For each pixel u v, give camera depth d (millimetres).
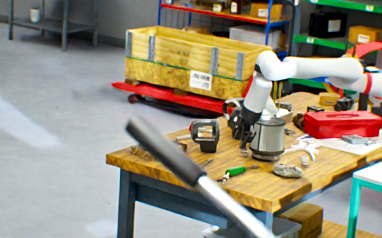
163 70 7698
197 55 7477
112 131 7056
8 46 9957
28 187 5727
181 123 7412
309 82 8561
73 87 8347
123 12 10237
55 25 10164
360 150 3908
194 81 7537
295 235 4322
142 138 1041
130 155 3631
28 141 6659
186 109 7856
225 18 9496
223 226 3497
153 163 3552
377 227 5468
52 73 8838
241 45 7696
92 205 5501
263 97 3165
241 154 3718
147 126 1045
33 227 5111
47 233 5042
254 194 3287
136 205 5551
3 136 6737
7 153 6357
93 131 7021
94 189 5773
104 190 5768
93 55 9799
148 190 3675
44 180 5872
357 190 3493
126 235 3697
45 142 6664
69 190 5725
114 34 10364
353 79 3230
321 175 3550
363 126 4088
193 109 7872
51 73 8836
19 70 8867
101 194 5695
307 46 9017
